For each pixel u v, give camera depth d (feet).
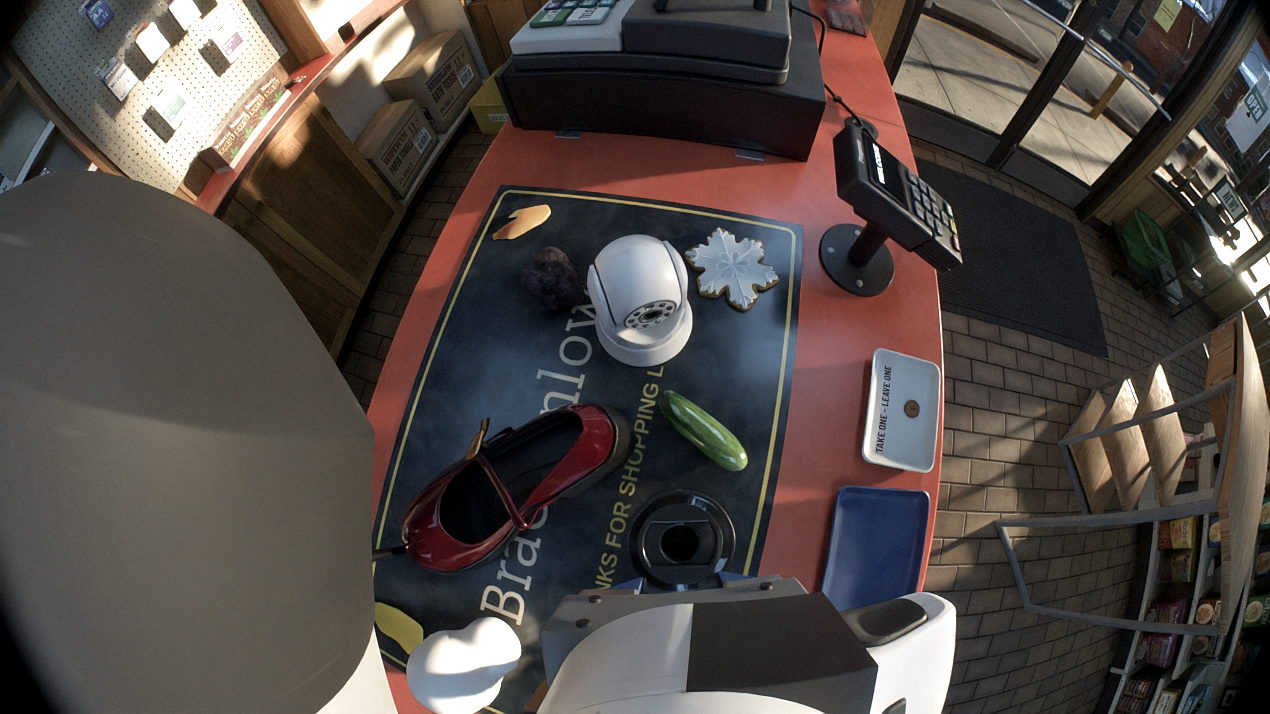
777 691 0.177
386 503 1.161
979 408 3.845
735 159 1.597
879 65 1.894
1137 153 2.724
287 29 2.628
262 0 2.103
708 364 1.270
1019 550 3.057
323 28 3.255
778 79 1.259
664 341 1.188
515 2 4.818
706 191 1.538
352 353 4.812
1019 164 4.788
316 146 3.313
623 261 0.973
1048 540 2.989
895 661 0.213
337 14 3.346
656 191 1.555
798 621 0.261
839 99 1.714
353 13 3.597
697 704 0.171
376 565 1.074
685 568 0.911
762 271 1.351
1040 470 3.384
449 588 1.046
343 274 4.280
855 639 0.210
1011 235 4.699
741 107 1.404
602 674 0.227
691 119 1.530
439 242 1.559
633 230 1.484
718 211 1.490
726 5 1.187
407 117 4.808
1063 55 2.580
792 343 1.273
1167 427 1.831
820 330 1.286
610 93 1.485
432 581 1.055
